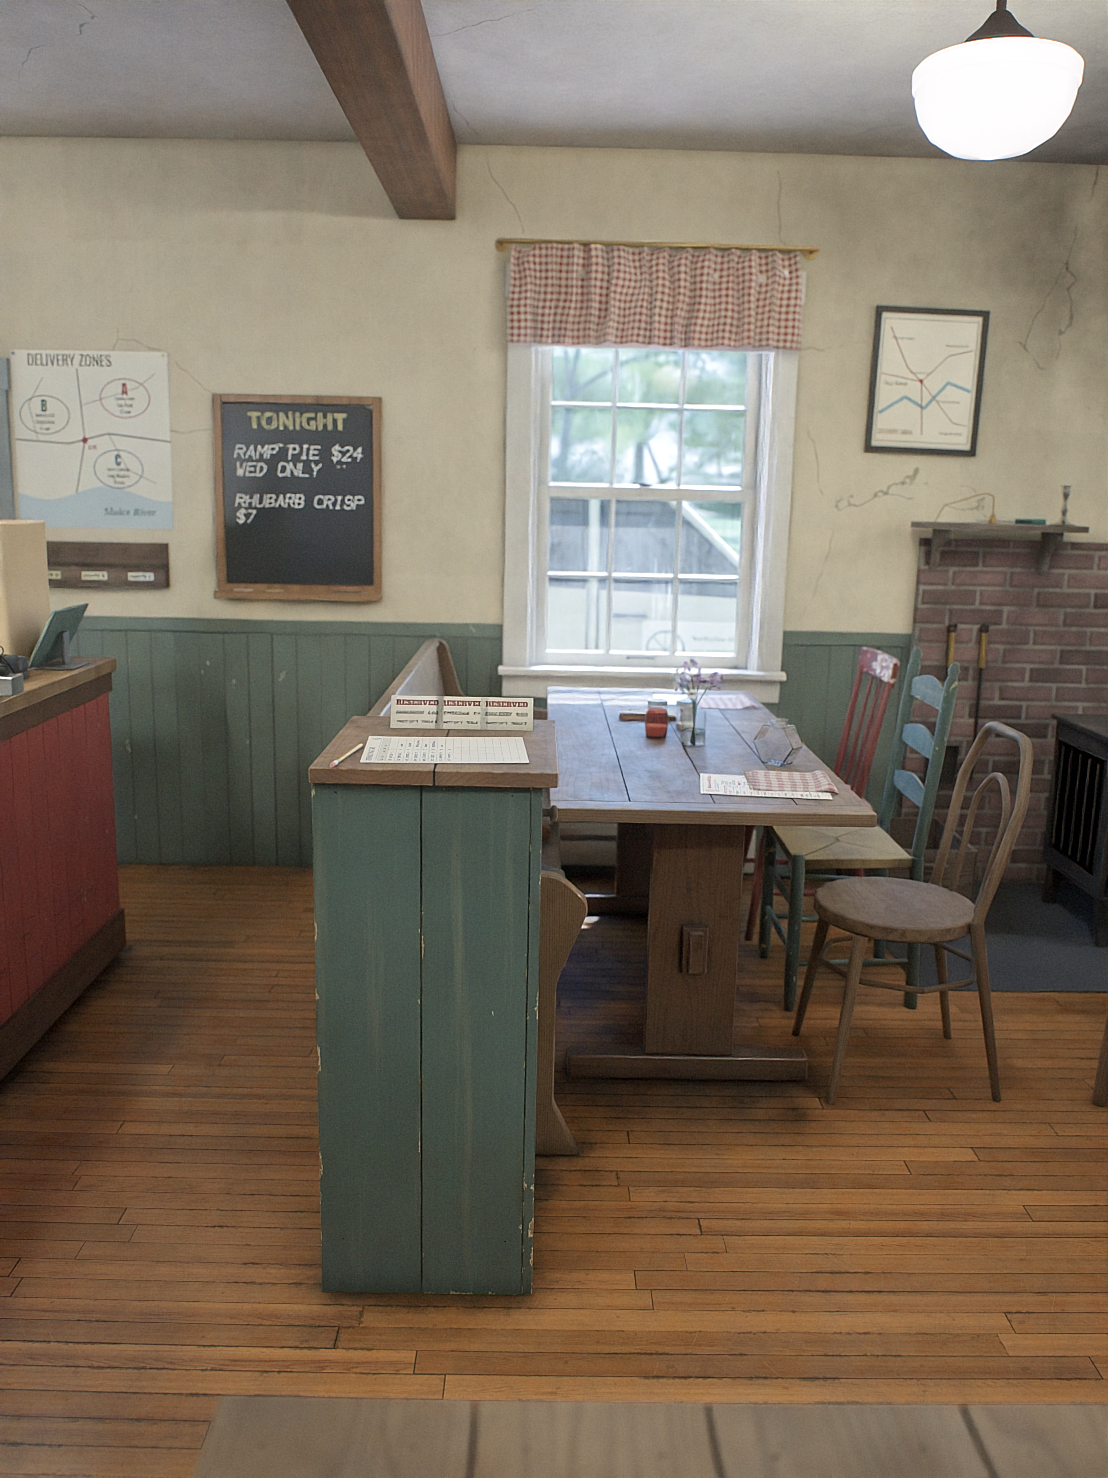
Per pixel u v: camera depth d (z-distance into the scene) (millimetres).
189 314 4240
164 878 4471
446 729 2296
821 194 4177
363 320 4250
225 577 4408
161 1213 2402
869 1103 2913
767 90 3509
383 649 4484
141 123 3952
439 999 2066
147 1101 2842
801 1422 892
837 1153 2685
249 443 4319
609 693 4203
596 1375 1985
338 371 4284
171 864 4639
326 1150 2121
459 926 2040
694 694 3256
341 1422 882
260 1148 2652
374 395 4301
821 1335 2092
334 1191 2137
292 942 3870
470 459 4349
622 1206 2467
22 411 4300
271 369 4280
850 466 4364
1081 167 4165
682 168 4157
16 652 3284
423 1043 2082
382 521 4390
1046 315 4263
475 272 4221
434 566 4424
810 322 4263
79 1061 3030
